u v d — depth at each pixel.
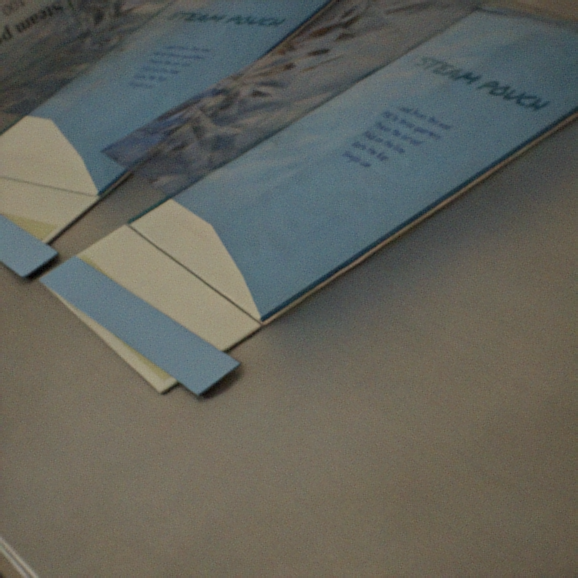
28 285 0.451
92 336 0.414
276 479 0.336
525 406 0.327
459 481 0.314
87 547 0.338
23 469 0.372
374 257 0.398
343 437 0.340
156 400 0.378
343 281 0.394
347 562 0.306
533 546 0.291
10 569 0.360
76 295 0.431
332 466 0.333
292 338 0.380
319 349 0.372
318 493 0.327
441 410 0.336
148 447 0.362
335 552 0.309
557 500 0.299
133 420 0.374
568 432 0.315
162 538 0.332
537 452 0.313
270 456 0.343
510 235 0.385
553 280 0.362
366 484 0.324
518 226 0.387
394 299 0.379
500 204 0.399
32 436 0.383
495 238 0.386
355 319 0.378
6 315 0.441
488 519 0.302
